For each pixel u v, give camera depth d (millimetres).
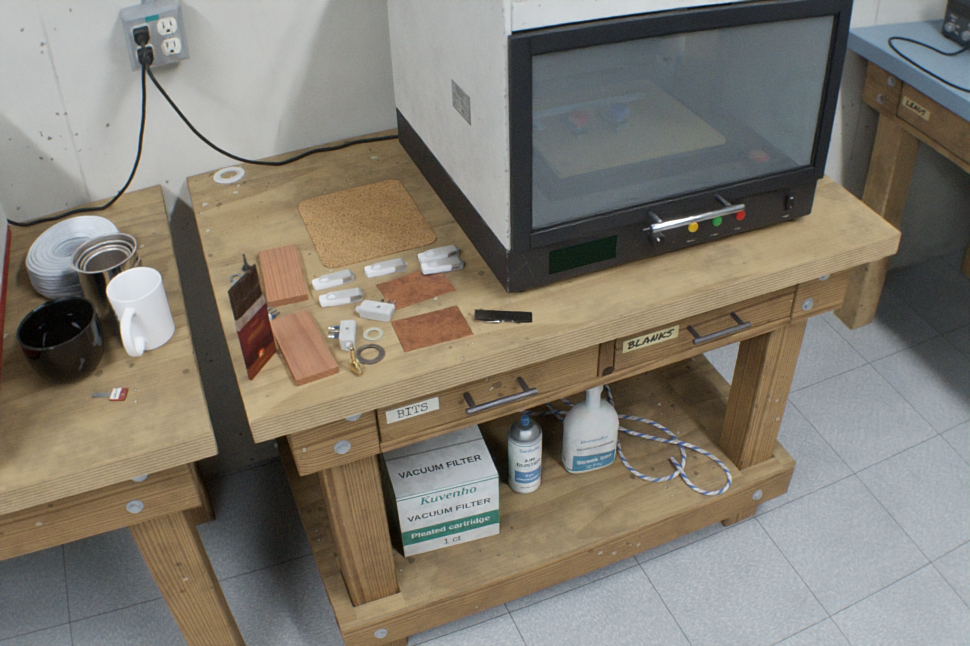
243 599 1855
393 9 1470
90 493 1176
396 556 1701
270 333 1220
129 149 1577
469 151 1293
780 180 1355
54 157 1524
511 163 1157
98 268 1327
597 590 1855
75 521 1195
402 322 1285
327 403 1176
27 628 1780
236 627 1632
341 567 1635
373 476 1423
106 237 1323
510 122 1121
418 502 1610
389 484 1663
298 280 1353
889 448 2118
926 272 2680
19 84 1417
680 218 1269
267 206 1546
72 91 1467
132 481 1192
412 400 1301
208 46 1522
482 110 1194
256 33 1543
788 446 2144
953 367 2335
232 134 1644
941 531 1907
